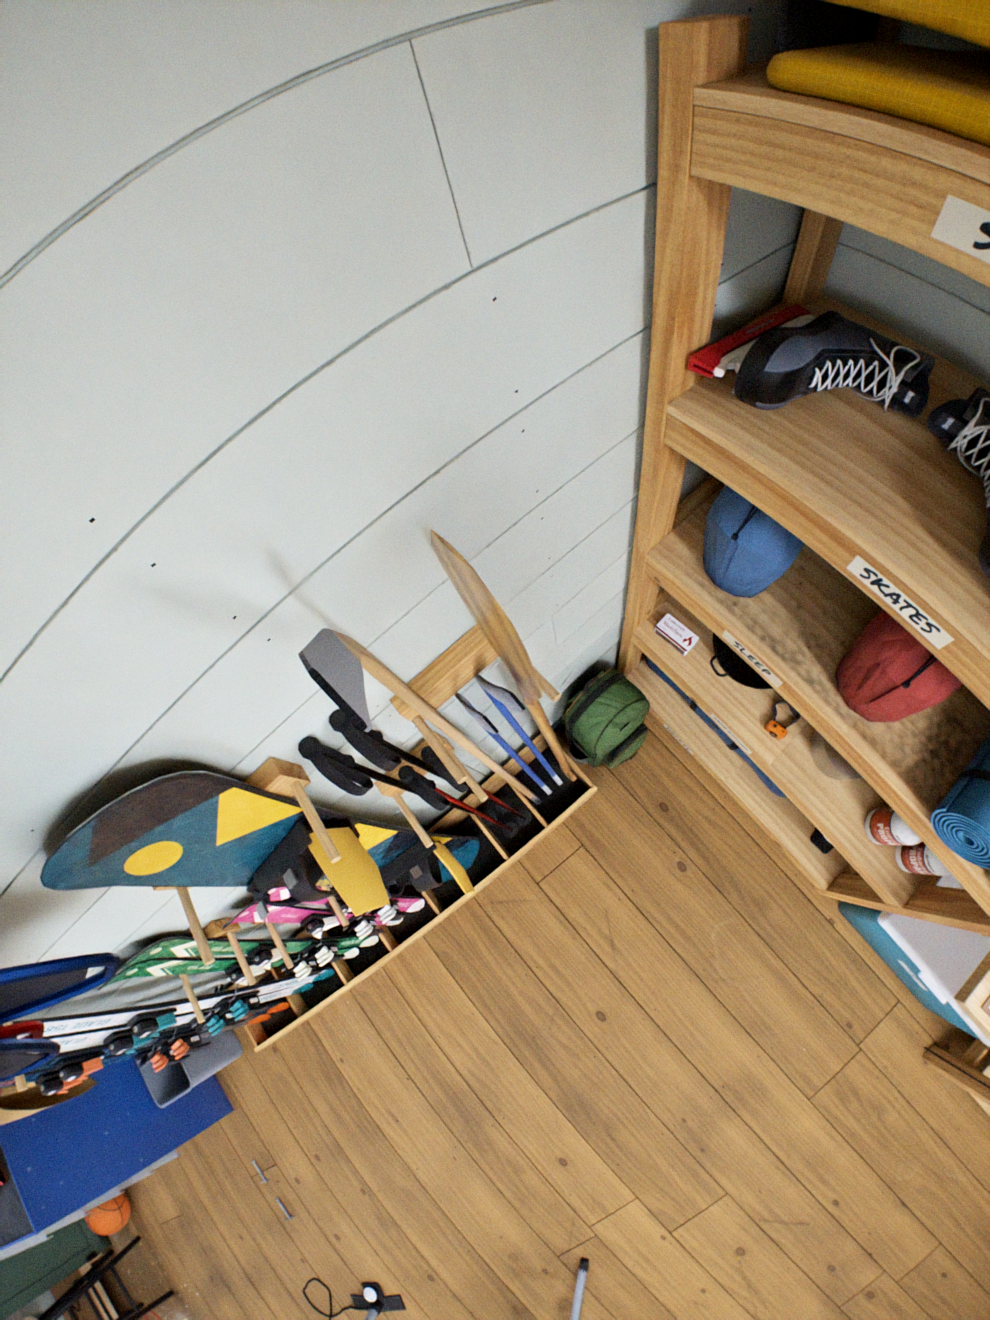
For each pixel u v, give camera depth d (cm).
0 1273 83.8
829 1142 107.8
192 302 23.8
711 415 56.8
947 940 98.5
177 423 29.1
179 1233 132.3
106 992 89.4
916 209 20.2
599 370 54.1
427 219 28.7
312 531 45.4
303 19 14.5
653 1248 106.5
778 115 21.9
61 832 47.3
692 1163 116.9
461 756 132.3
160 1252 128.7
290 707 63.9
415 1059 151.0
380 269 30.0
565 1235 114.6
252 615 47.7
